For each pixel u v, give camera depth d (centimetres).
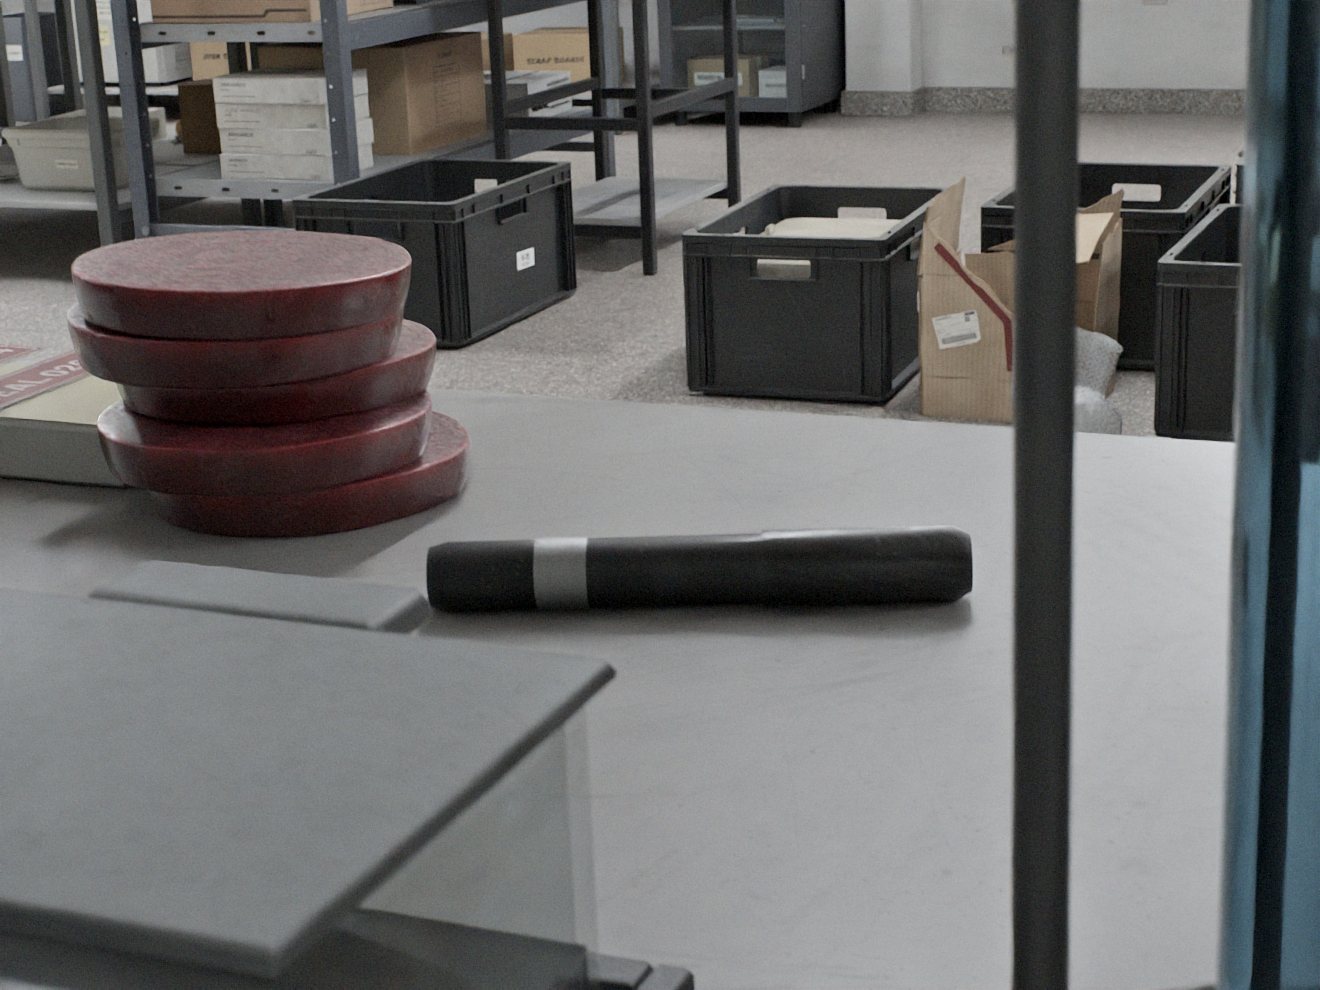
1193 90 785.0
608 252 579.7
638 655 48.5
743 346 425.4
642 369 454.4
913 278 437.9
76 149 566.9
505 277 495.4
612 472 62.3
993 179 667.8
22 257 607.8
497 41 546.0
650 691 46.5
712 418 67.5
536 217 507.5
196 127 644.1
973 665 47.2
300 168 527.4
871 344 415.0
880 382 416.0
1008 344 398.0
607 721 45.0
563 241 520.0
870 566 50.2
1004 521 56.6
